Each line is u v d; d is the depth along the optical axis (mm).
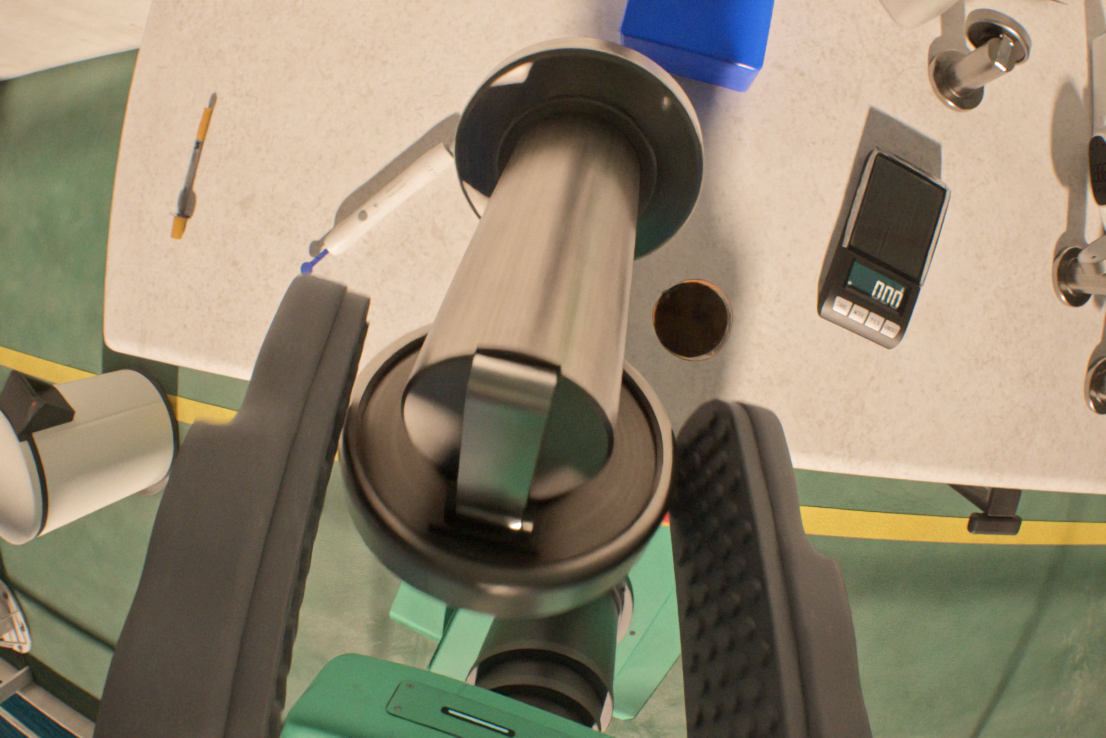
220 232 443
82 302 1166
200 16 425
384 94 413
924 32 354
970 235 369
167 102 438
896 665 1018
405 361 98
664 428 95
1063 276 352
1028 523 946
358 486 79
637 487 88
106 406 975
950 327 379
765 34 326
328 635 1169
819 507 1005
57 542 1283
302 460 58
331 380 65
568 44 102
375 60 411
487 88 108
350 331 71
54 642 1360
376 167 420
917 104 363
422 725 352
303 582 59
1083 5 321
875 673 1025
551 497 85
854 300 370
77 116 1118
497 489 71
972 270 372
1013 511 409
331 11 410
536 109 108
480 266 75
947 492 967
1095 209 346
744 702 63
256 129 429
